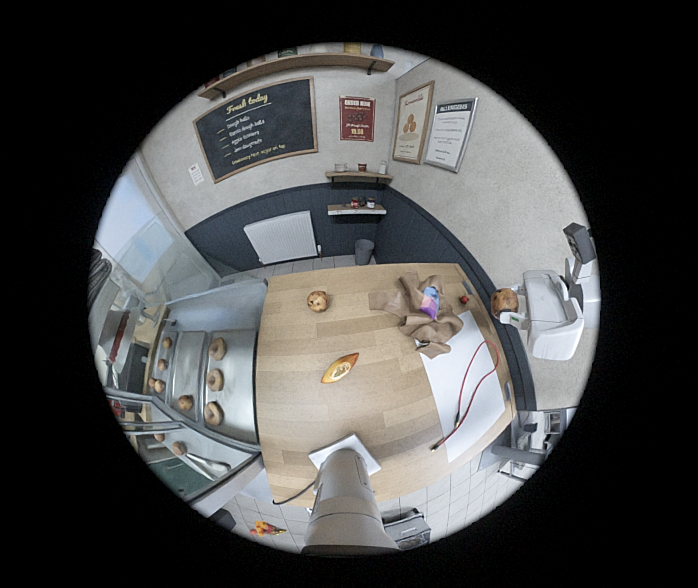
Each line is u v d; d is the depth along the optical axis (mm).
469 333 319
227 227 1092
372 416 228
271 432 195
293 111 345
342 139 630
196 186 546
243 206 967
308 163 788
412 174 613
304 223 1250
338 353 309
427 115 213
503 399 177
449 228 501
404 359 297
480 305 374
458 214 416
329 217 1325
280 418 218
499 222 235
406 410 229
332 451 173
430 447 164
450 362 280
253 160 617
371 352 310
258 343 315
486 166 172
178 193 469
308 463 159
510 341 245
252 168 681
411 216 797
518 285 114
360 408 239
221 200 809
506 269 256
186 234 874
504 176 130
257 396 241
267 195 953
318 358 302
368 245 1637
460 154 235
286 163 743
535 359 129
